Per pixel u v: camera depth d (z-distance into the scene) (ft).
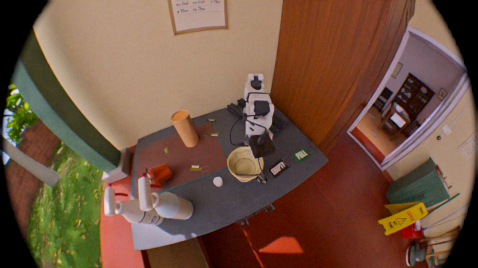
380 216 2.302
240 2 0.933
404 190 1.856
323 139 1.632
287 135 1.763
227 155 1.526
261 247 2.528
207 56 1.416
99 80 0.773
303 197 3.466
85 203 2.351
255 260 2.275
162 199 0.661
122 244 0.705
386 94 6.939
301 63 1.400
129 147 1.763
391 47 0.562
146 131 1.775
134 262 0.608
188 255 1.623
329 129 1.413
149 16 0.652
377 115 7.656
